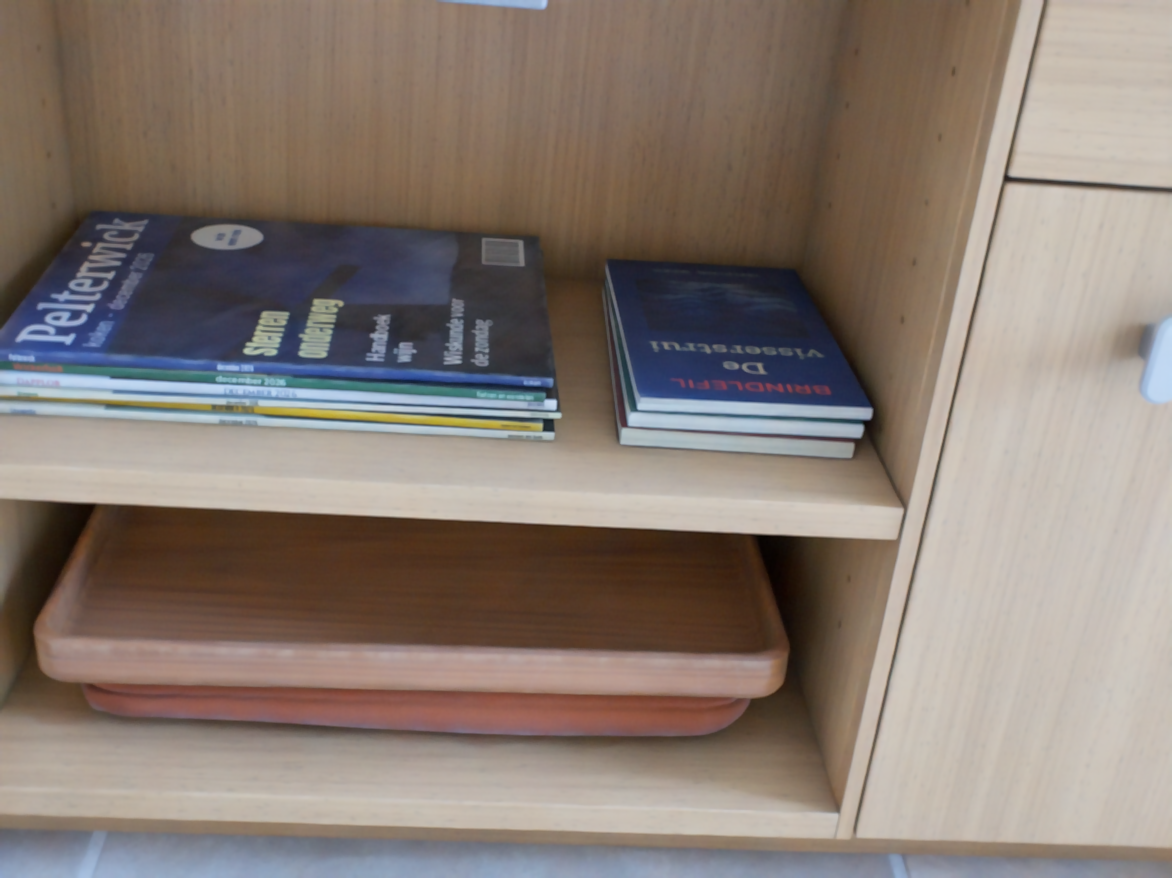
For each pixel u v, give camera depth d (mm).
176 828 854
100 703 791
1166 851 899
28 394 703
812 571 879
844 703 792
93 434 698
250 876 831
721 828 790
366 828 860
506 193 912
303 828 858
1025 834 801
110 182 898
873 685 747
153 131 883
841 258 848
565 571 887
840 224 855
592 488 691
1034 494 695
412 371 713
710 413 729
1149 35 591
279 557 880
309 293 791
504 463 706
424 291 807
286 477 676
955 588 719
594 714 799
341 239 871
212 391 711
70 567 815
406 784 782
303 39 861
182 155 891
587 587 872
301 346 728
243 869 835
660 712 803
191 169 896
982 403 670
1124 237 633
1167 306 650
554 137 897
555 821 782
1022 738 768
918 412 688
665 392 730
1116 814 797
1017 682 749
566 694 798
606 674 778
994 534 705
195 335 729
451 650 768
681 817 785
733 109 893
